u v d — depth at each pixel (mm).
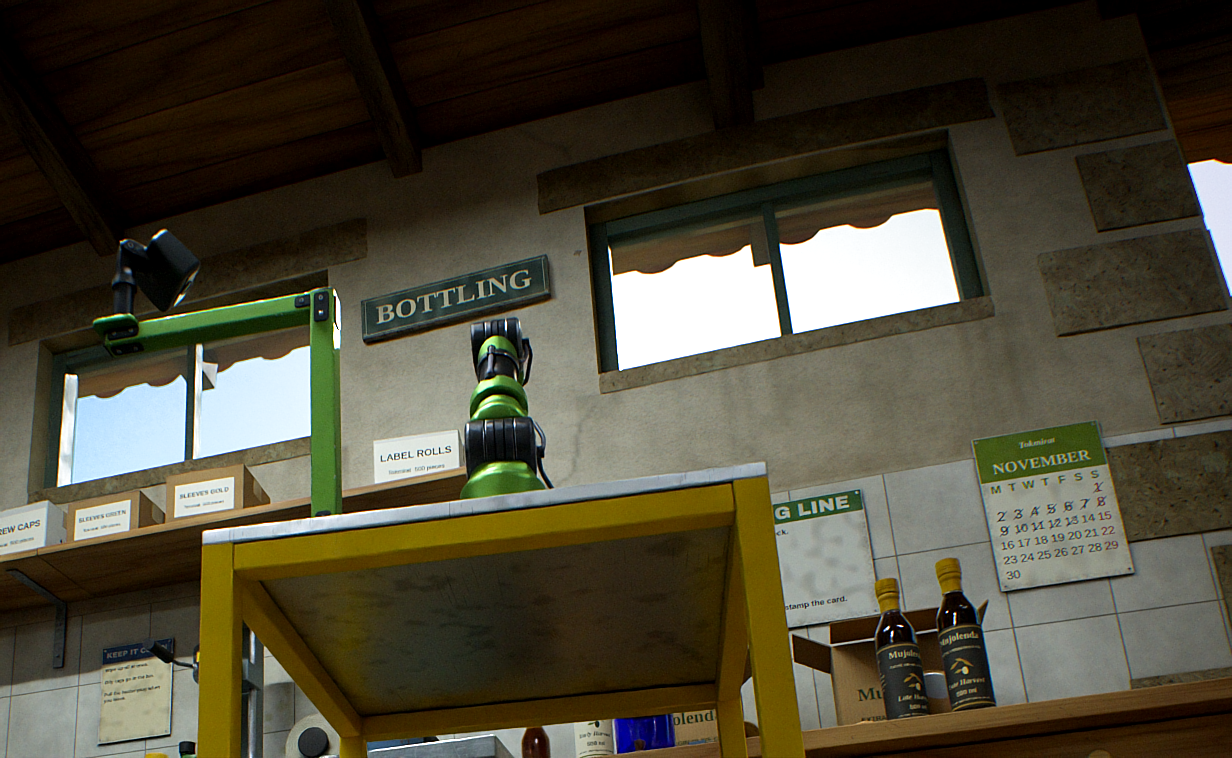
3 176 3434
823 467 2691
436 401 3044
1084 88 2765
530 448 1448
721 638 1439
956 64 2893
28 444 3395
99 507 2970
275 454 3136
